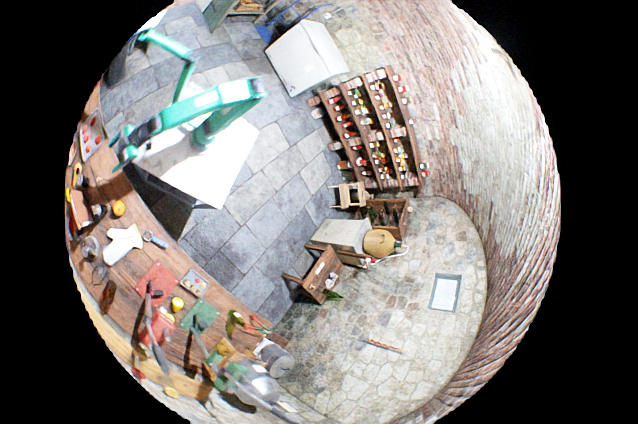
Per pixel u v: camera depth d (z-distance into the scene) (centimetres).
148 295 60.0
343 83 220.6
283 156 238.9
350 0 133.7
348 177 329.9
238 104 49.9
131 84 88.3
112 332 23.5
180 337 70.7
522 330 15.6
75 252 26.7
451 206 244.9
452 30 66.2
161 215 132.0
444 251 196.4
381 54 182.1
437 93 167.1
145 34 18.5
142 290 59.8
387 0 106.1
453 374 79.2
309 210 274.9
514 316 34.3
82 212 30.9
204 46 139.9
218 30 146.0
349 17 158.2
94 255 38.5
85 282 29.4
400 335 146.4
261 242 213.8
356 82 208.2
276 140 230.0
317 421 79.7
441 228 226.2
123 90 82.8
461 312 127.4
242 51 179.7
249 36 182.6
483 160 132.7
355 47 191.5
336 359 154.2
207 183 90.9
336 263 247.7
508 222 87.8
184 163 80.7
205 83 153.0
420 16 92.5
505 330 37.1
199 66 142.9
